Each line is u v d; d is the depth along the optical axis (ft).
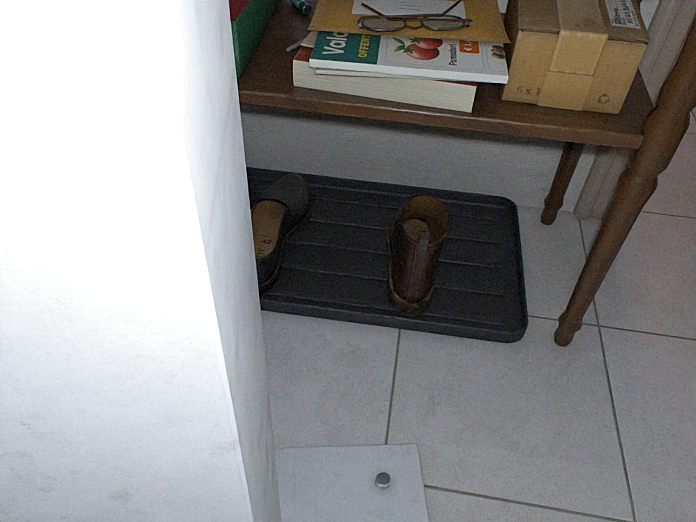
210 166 0.506
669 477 2.470
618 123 2.147
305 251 3.312
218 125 0.556
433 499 2.363
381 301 3.071
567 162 3.239
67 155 0.395
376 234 3.434
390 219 3.532
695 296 3.198
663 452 2.548
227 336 0.597
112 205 0.426
